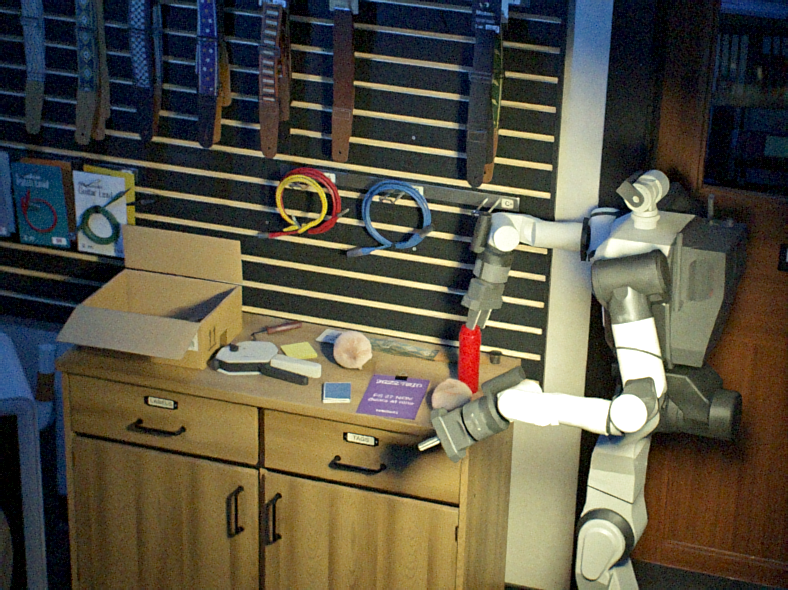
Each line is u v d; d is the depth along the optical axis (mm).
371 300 4320
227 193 4325
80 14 4133
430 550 4019
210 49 4066
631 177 3489
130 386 4093
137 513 4226
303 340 4290
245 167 4283
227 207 4340
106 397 4124
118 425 4145
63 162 4393
